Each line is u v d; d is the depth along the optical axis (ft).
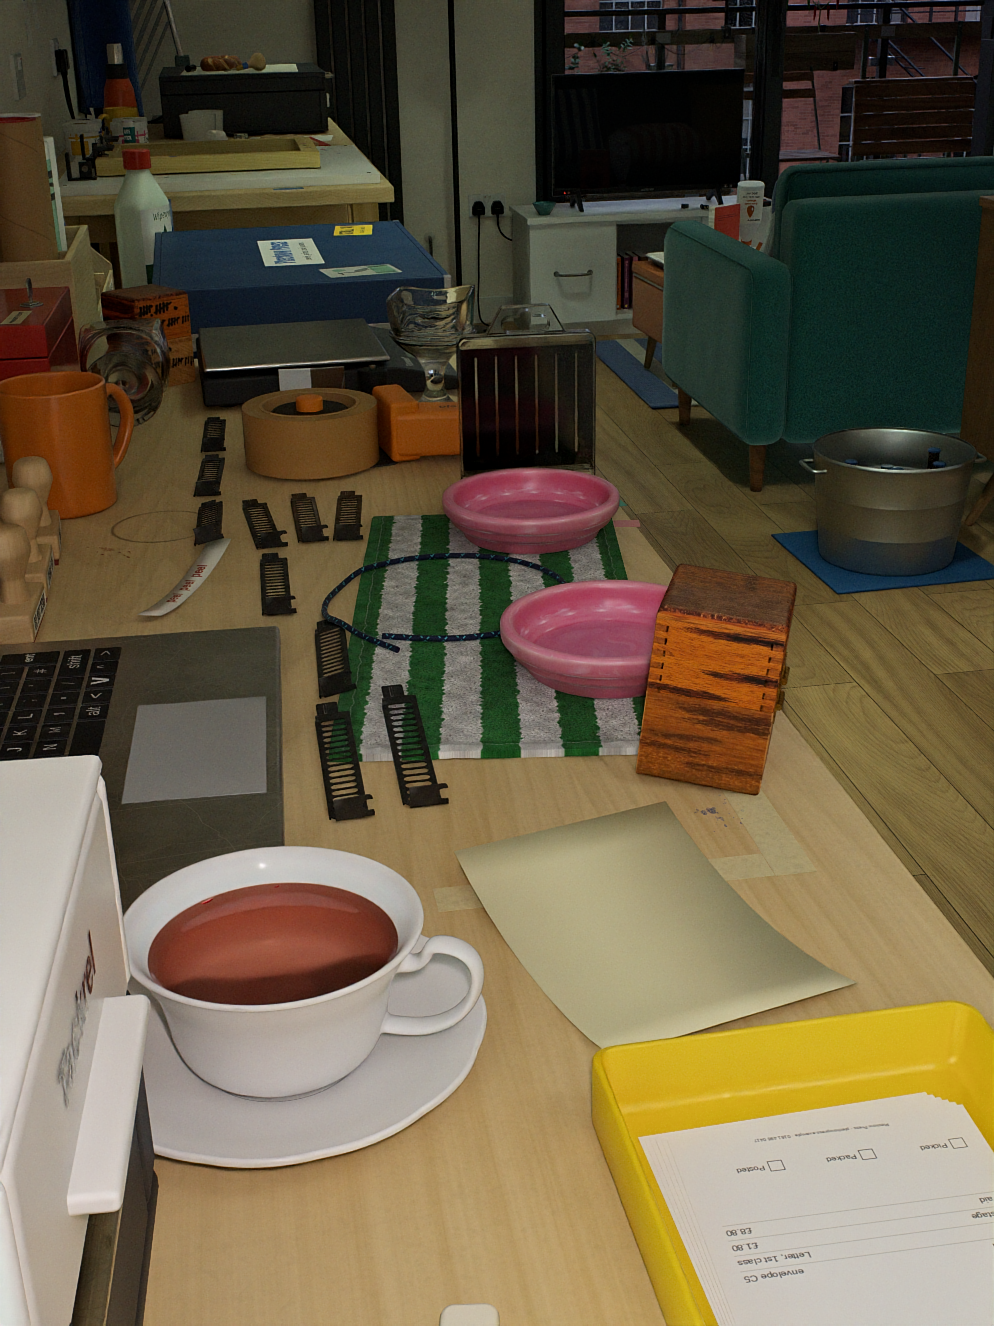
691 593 2.474
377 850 2.386
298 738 2.744
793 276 12.898
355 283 5.754
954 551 11.937
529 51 19.450
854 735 9.324
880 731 9.365
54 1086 1.167
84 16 15.366
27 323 4.696
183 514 3.913
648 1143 1.755
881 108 26.306
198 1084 1.852
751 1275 1.570
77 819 1.380
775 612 2.431
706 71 19.186
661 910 2.210
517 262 19.967
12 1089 1.046
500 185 20.018
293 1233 1.661
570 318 19.504
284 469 4.129
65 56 13.138
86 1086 1.299
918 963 2.085
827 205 12.710
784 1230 1.625
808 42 25.323
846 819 2.442
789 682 10.036
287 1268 1.616
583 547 3.578
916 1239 1.609
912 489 11.333
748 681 2.433
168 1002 1.743
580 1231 1.655
